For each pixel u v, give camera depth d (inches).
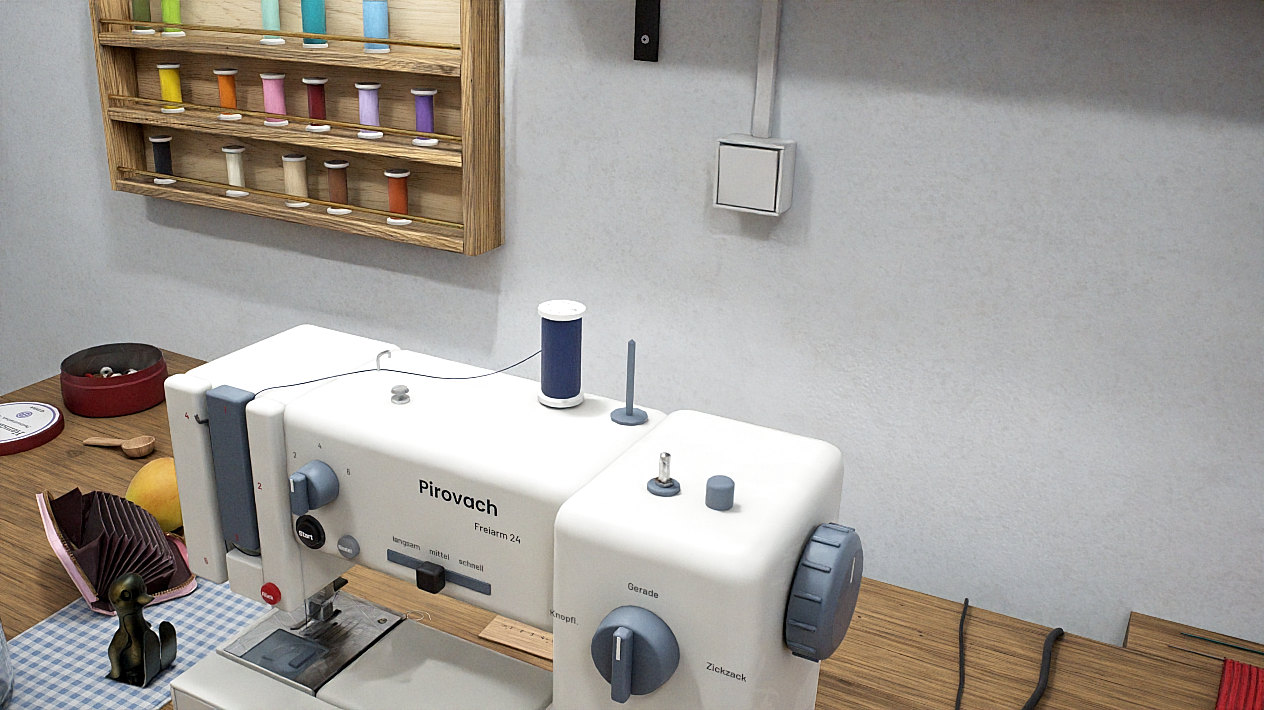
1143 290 34.28
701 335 42.40
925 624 36.48
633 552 19.69
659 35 39.34
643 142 40.98
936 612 37.16
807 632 20.53
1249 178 31.86
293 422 24.10
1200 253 33.15
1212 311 33.49
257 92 48.79
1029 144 34.56
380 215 47.02
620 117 41.11
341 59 43.49
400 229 44.92
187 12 49.31
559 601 20.97
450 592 23.42
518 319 46.33
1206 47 31.33
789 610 20.58
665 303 42.71
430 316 48.58
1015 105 34.39
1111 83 32.86
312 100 45.79
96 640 34.00
